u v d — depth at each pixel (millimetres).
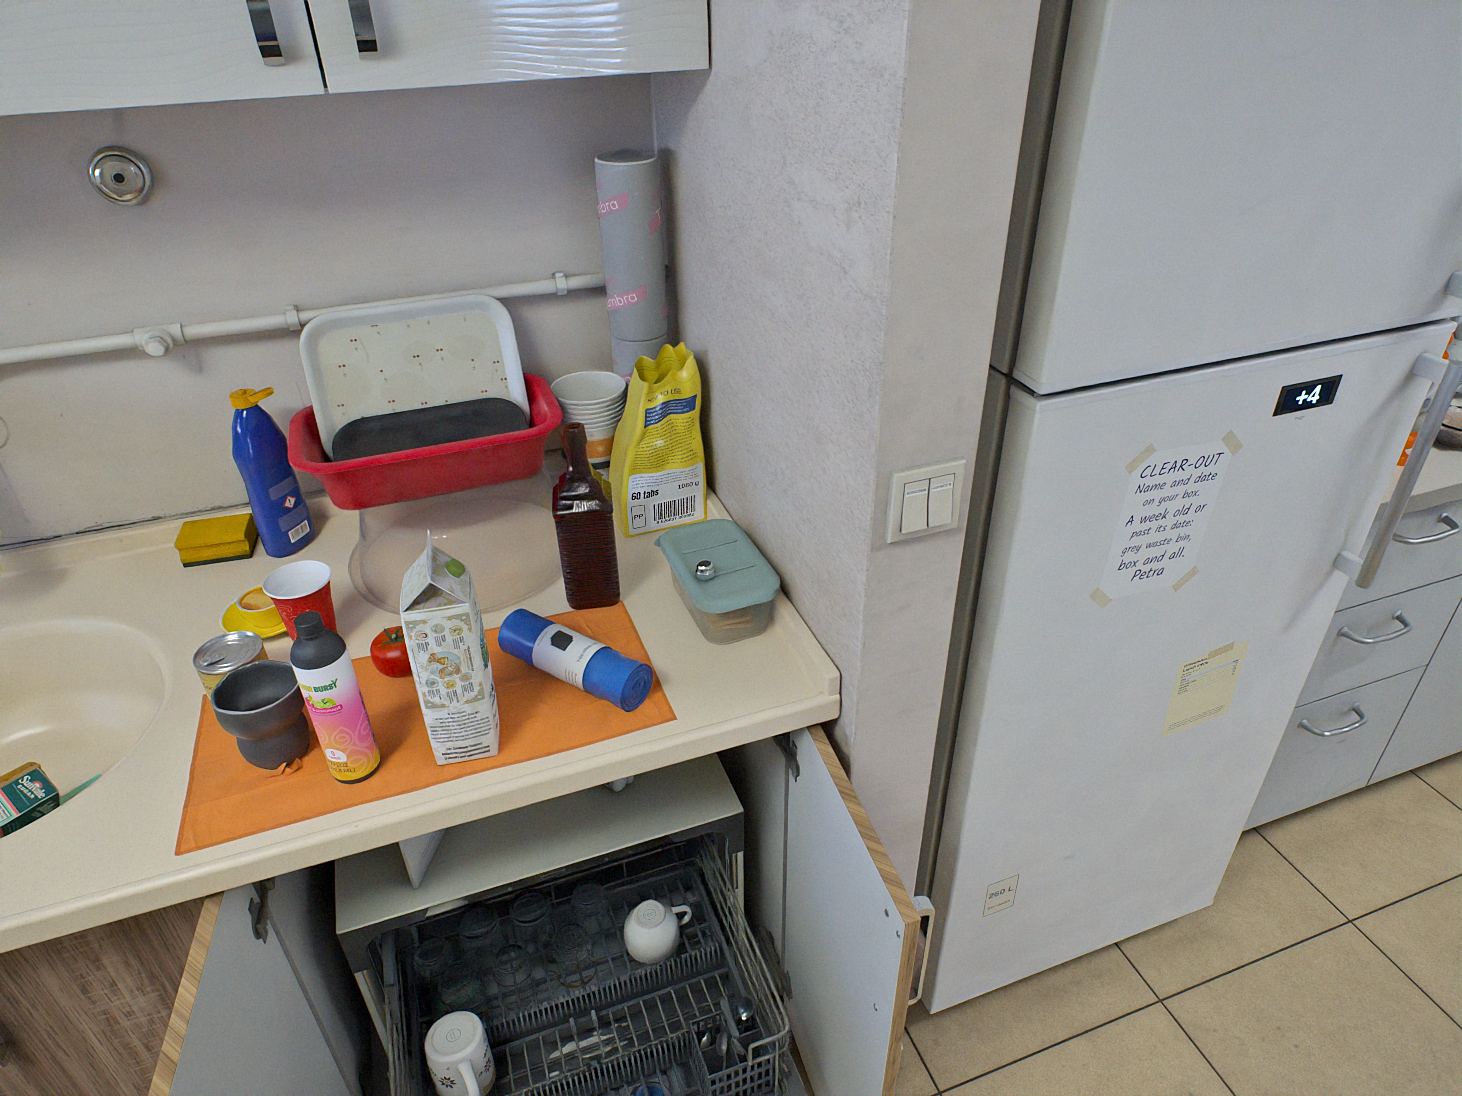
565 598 1305
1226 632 1337
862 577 1007
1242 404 1103
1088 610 1202
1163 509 1150
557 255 1431
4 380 1262
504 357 1411
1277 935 1829
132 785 1033
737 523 1399
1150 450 1089
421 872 1280
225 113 1195
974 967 1593
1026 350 993
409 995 1406
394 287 1373
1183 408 1072
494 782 1028
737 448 1325
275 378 1381
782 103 953
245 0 929
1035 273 954
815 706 1122
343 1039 1332
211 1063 886
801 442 1093
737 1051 1266
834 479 1024
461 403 1395
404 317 1360
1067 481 1068
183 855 953
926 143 771
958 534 1015
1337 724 1811
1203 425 1098
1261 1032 1672
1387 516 1250
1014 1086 1601
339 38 971
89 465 1353
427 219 1341
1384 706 1841
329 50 974
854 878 1060
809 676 1160
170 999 1094
